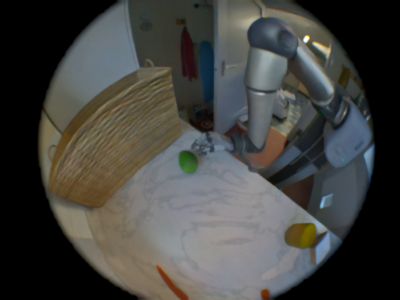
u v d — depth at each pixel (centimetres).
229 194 25.8
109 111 13.4
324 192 58.9
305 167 42.1
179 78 115.3
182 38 70.2
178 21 51.7
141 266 9.9
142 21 30.8
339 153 12.5
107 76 24.6
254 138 25.3
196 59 111.1
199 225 21.0
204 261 14.2
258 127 21.7
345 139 9.5
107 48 14.8
